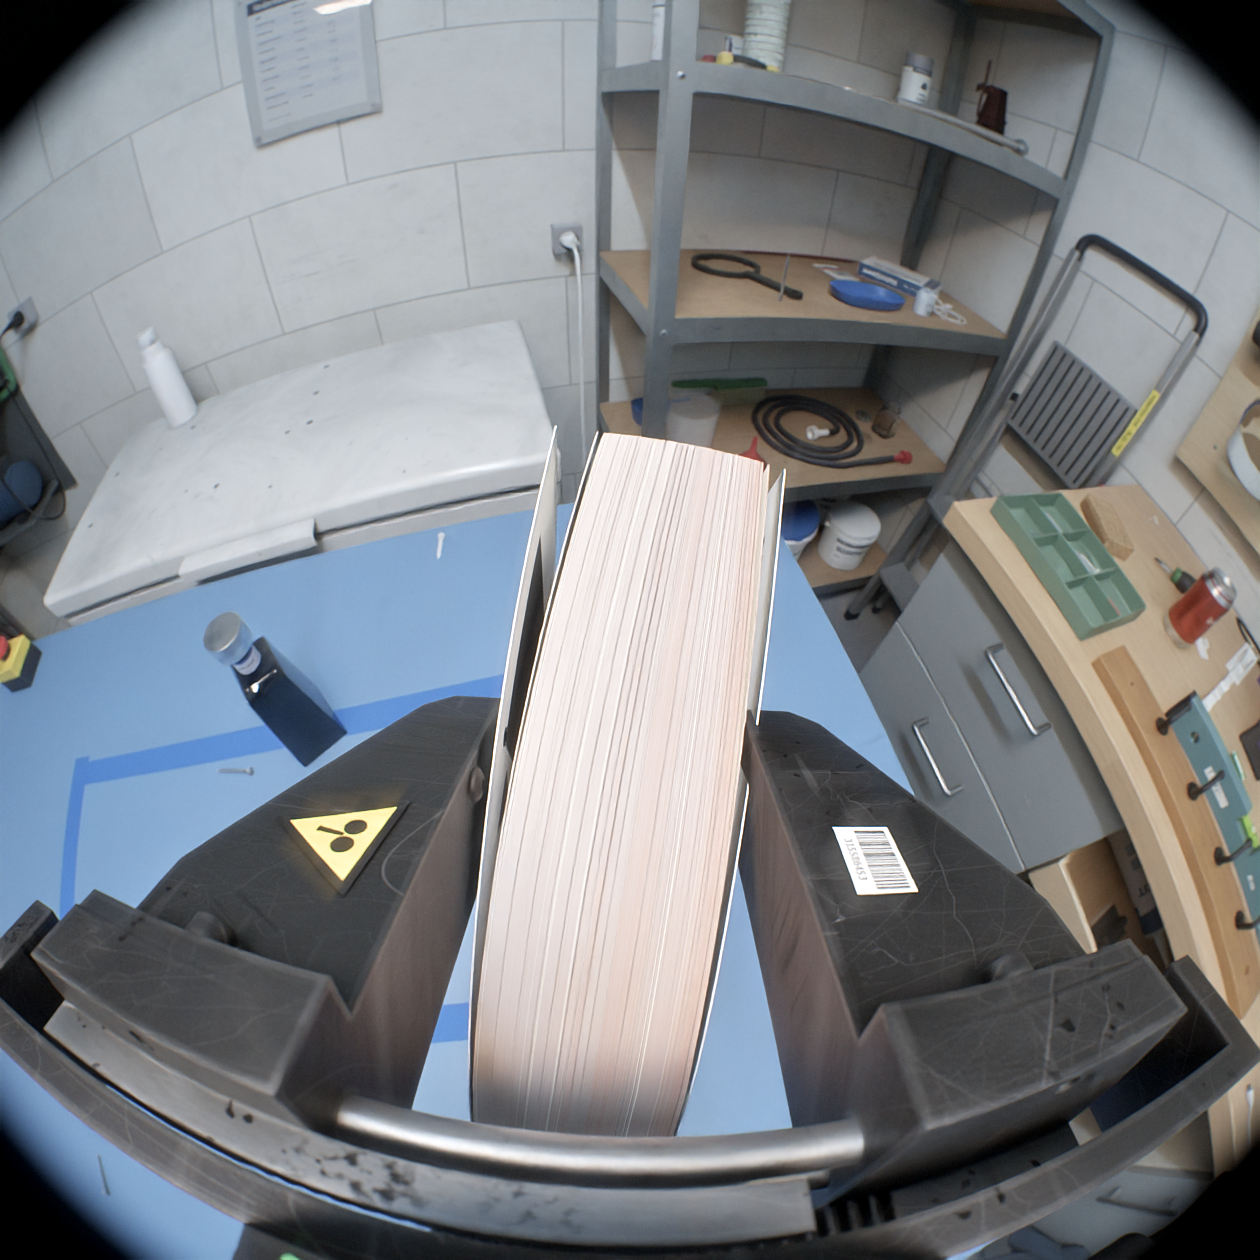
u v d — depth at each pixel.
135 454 0.773
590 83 0.682
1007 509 0.592
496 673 0.550
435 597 0.604
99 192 0.447
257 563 0.699
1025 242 0.792
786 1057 0.054
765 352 1.346
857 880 0.059
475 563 0.635
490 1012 0.072
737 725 0.099
